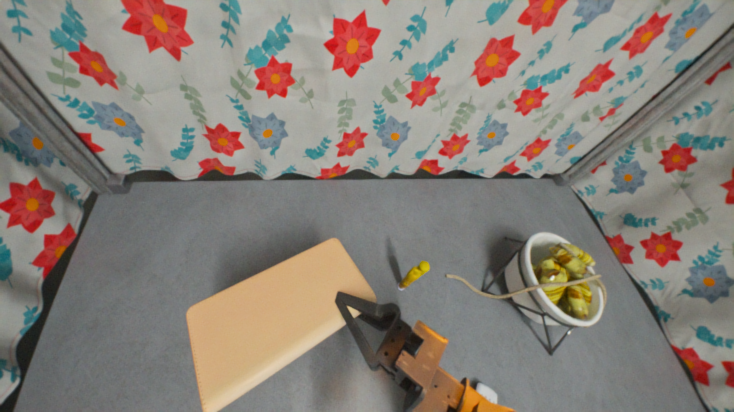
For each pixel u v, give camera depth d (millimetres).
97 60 305
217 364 201
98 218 416
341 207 516
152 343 338
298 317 237
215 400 185
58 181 374
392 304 220
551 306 371
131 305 357
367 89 400
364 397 349
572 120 522
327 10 291
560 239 447
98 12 253
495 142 555
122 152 435
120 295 361
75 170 382
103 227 409
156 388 313
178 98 369
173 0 264
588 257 402
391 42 350
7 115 298
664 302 500
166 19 280
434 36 335
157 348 336
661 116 482
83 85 330
